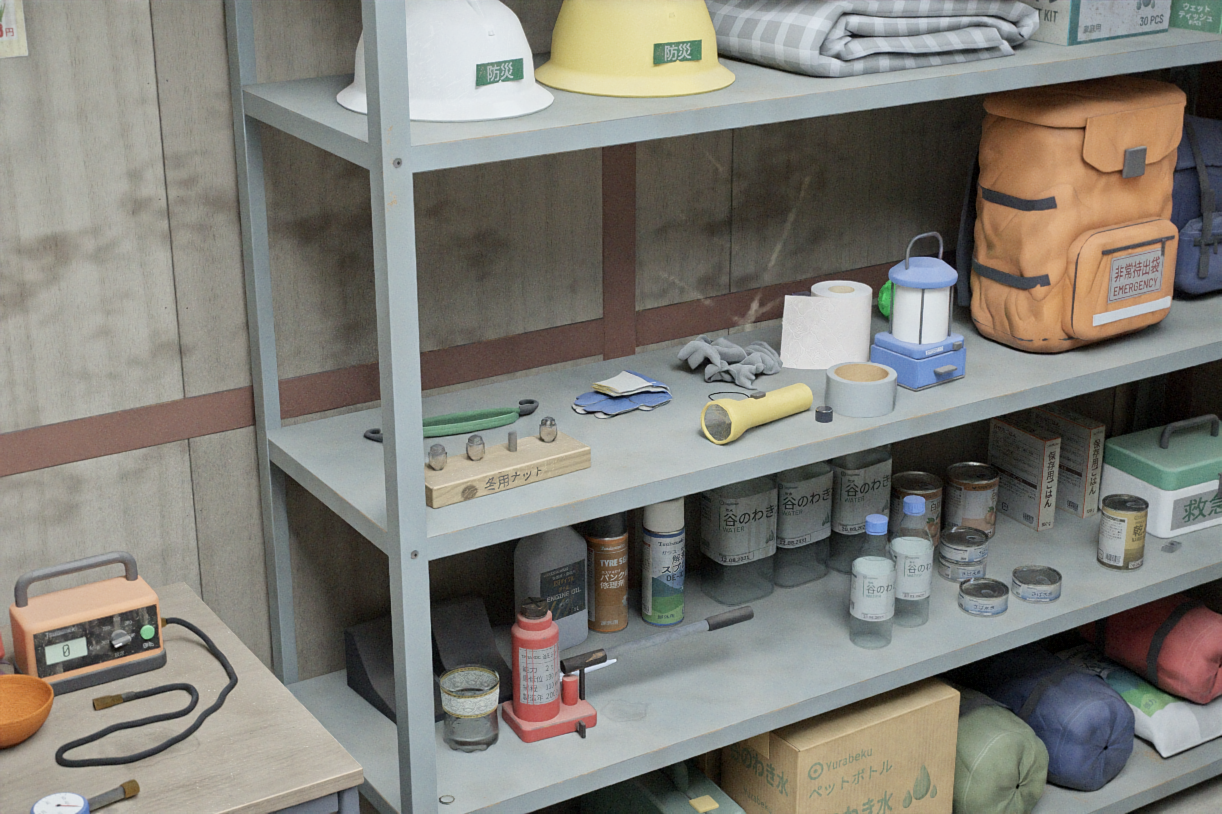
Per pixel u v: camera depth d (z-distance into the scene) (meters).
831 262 3.114
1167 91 2.864
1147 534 3.252
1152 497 3.226
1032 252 2.835
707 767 2.972
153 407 2.541
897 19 2.529
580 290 2.861
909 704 2.884
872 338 2.989
